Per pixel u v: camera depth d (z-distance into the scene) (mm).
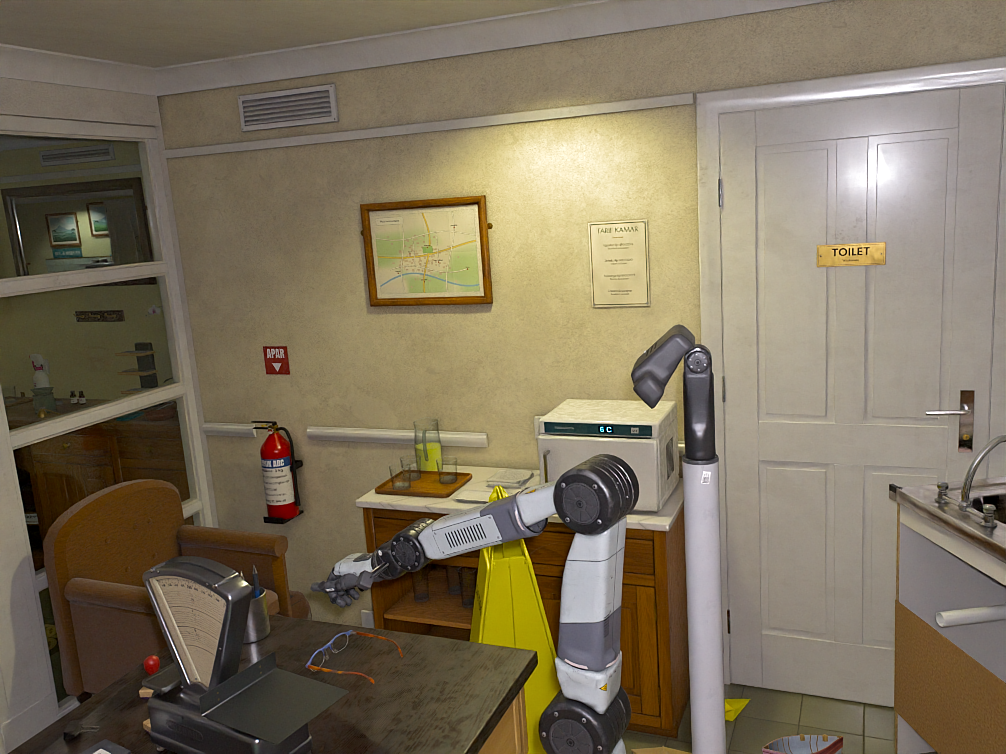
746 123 2826
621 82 2957
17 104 3083
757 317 2944
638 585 2841
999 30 2539
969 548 2330
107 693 1646
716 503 1292
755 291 2923
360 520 3737
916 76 2621
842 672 3083
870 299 2803
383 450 3620
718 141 2870
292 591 3760
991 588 2728
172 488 3449
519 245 3212
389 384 3543
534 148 3116
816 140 2761
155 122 3664
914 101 2641
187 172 3695
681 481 3120
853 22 2669
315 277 3568
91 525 3109
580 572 1302
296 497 3731
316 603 3921
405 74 3240
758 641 3173
